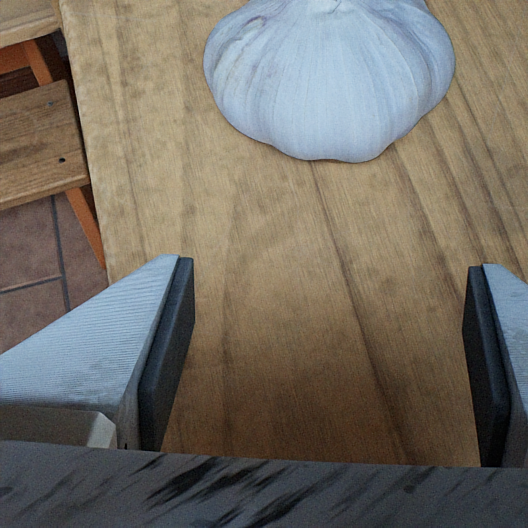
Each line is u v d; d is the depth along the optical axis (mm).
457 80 260
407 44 224
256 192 260
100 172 278
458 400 216
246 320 242
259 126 240
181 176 269
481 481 69
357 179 253
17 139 1172
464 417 213
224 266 252
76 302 1286
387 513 68
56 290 1303
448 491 69
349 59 222
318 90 225
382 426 218
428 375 221
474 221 238
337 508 69
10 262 1346
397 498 69
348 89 223
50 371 112
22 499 74
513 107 251
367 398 223
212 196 263
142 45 297
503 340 111
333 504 69
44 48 1215
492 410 104
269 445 224
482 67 260
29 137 1168
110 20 306
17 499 74
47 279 1318
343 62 222
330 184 255
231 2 297
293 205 255
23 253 1347
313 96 226
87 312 126
